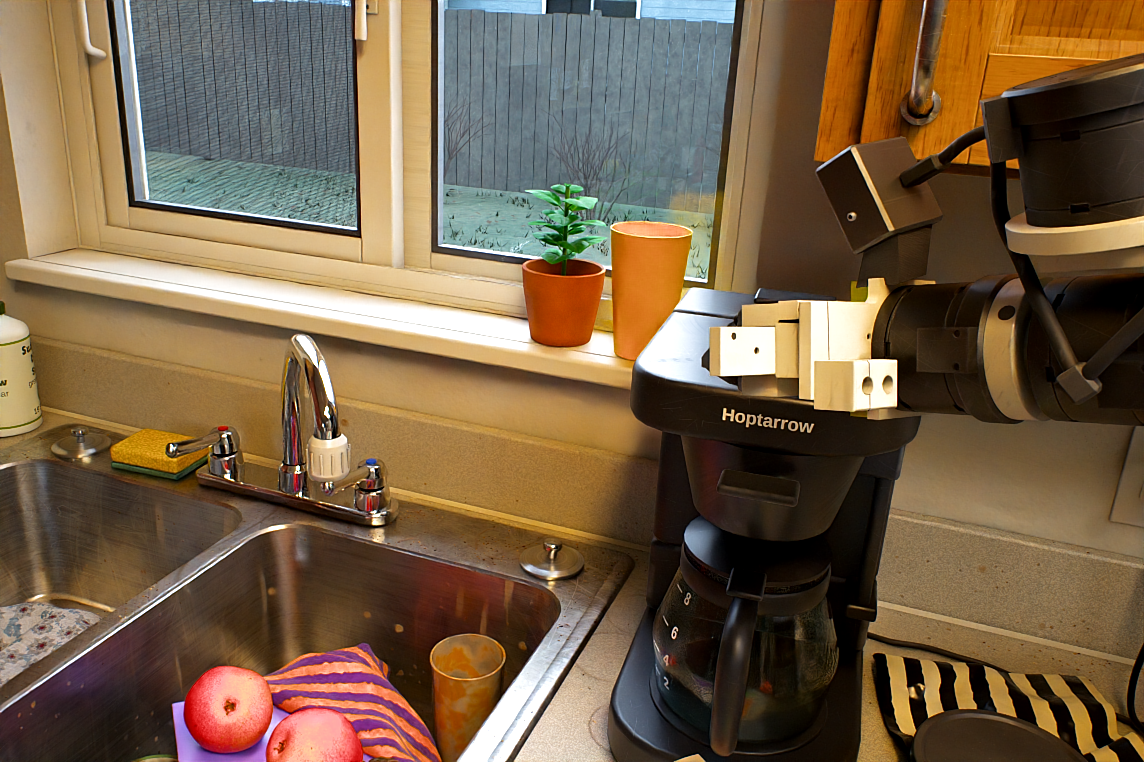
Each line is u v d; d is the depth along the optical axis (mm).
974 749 560
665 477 801
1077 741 755
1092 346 341
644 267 943
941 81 510
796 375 396
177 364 1217
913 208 411
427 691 1038
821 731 709
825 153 561
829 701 742
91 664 830
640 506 1020
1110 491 862
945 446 903
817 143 561
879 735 772
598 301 1019
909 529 919
